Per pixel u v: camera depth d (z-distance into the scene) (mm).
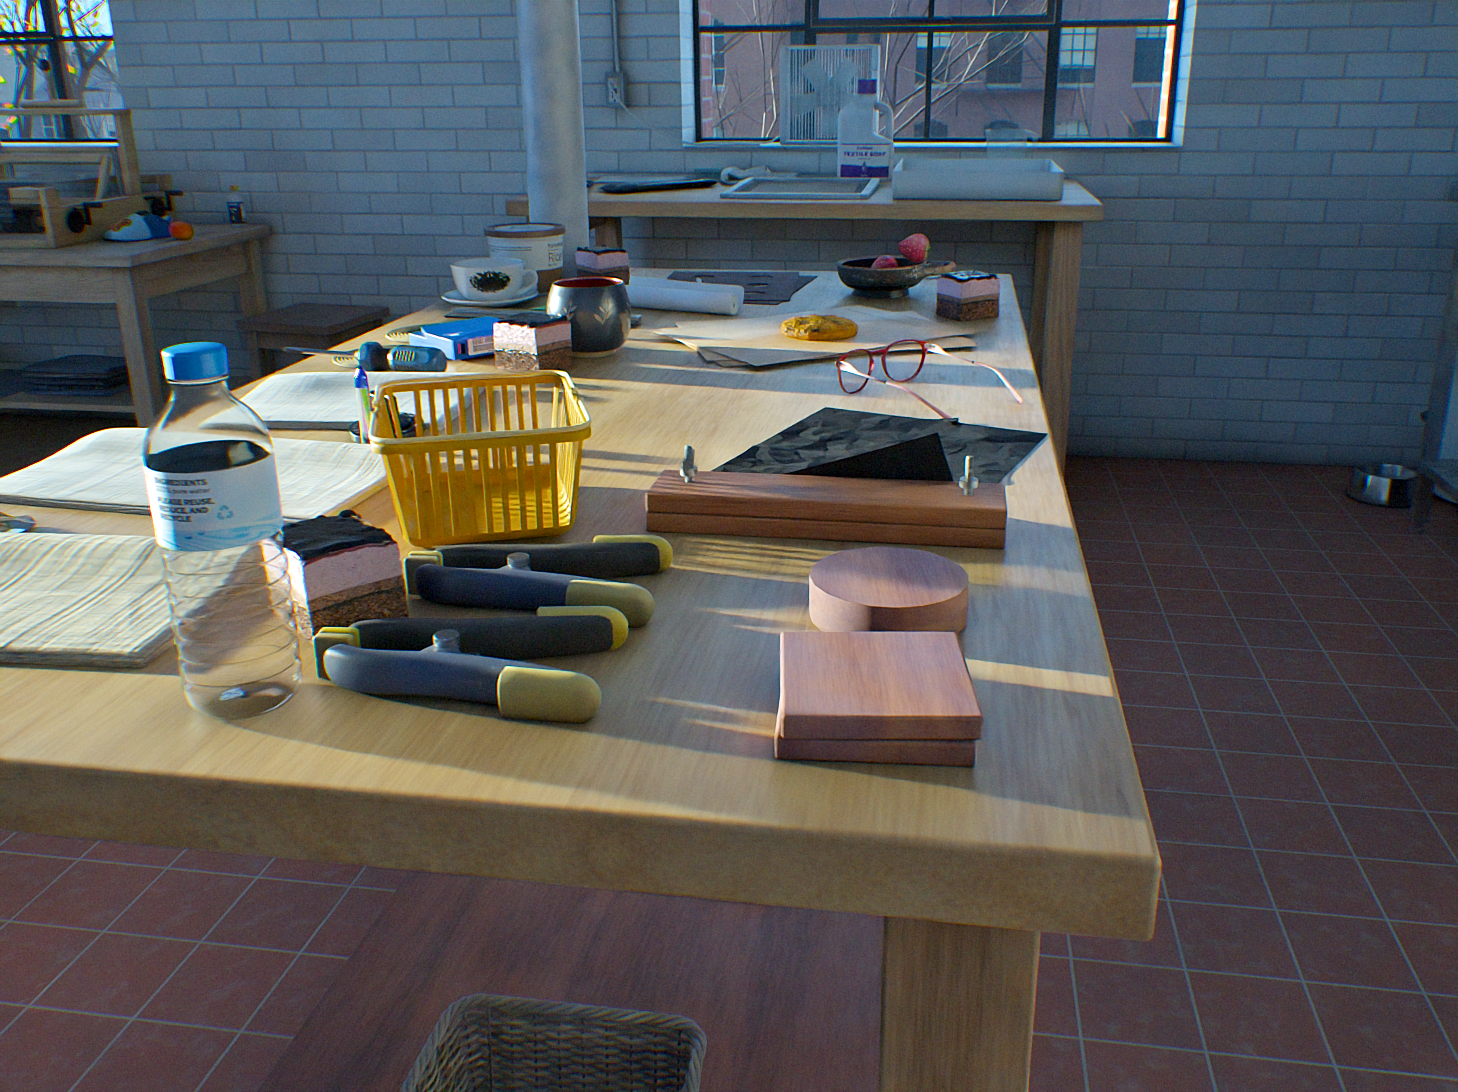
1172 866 1900
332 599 670
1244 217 3656
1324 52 3485
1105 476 3753
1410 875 1874
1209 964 1690
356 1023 1292
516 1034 1149
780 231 3888
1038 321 3719
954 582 689
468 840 534
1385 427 3779
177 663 654
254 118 4048
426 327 1410
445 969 1369
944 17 3805
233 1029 1588
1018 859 493
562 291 1335
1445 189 3545
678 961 1379
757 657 656
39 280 3556
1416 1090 1478
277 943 1746
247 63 3994
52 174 3964
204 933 1768
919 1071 583
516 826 527
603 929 1432
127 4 3997
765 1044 1259
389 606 693
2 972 1693
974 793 530
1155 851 490
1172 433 3889
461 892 1499
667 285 1663
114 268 3495
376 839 541
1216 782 2125
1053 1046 1549
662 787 536
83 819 565
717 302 1597
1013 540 818
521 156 3946
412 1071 1059
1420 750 2220
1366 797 2077
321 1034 1277
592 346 1348
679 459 998
